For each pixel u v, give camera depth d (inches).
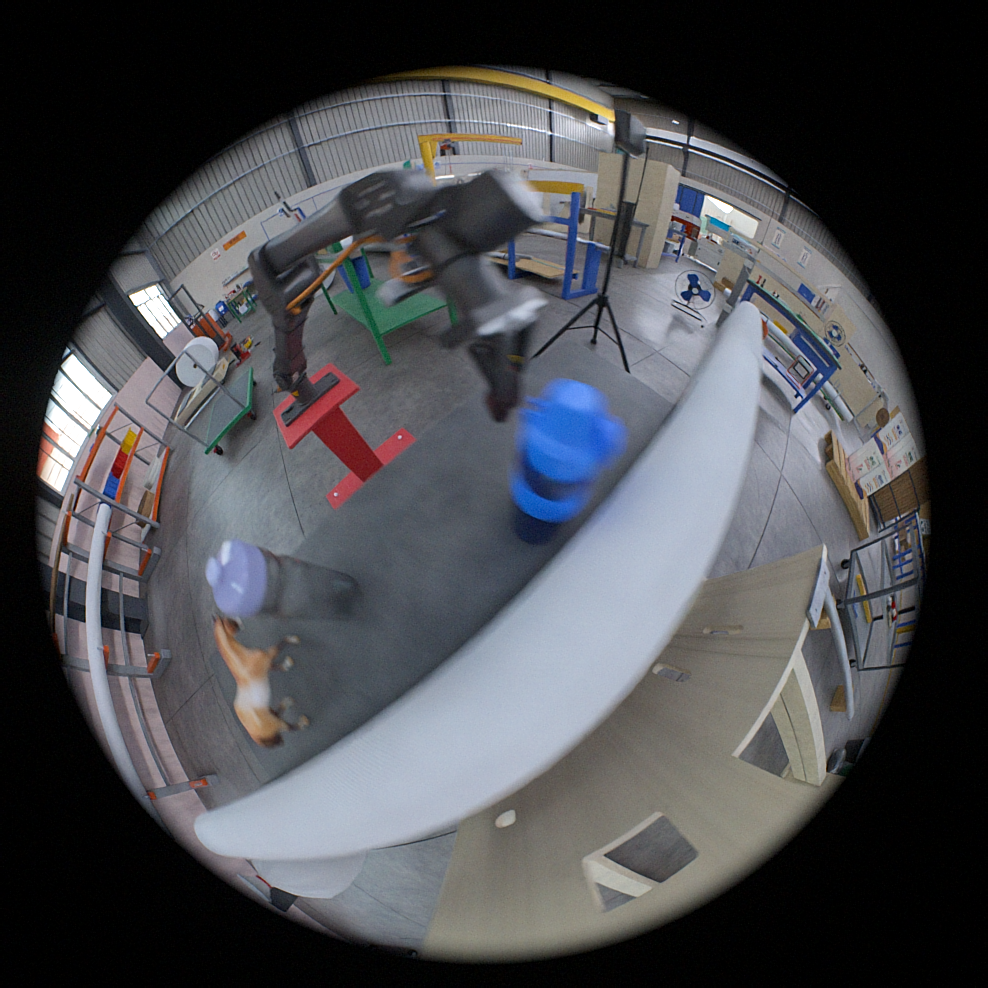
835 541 27.32
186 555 43.26
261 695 7.97
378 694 11.49
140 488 56.70
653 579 6.62
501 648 7.21
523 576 13.43
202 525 46.16
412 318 51.73
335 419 23.45
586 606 6.83
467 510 15.07
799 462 37.91
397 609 13.27
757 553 32.31
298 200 100.23
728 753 6.75
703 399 10.02
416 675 11.86
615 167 38.94
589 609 6.74
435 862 16.51
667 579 6.58
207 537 44.41
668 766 10.01
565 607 7.11
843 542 26.07
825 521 30.30
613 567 7.21
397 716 6.98
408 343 60.70
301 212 22.43
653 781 9.63
